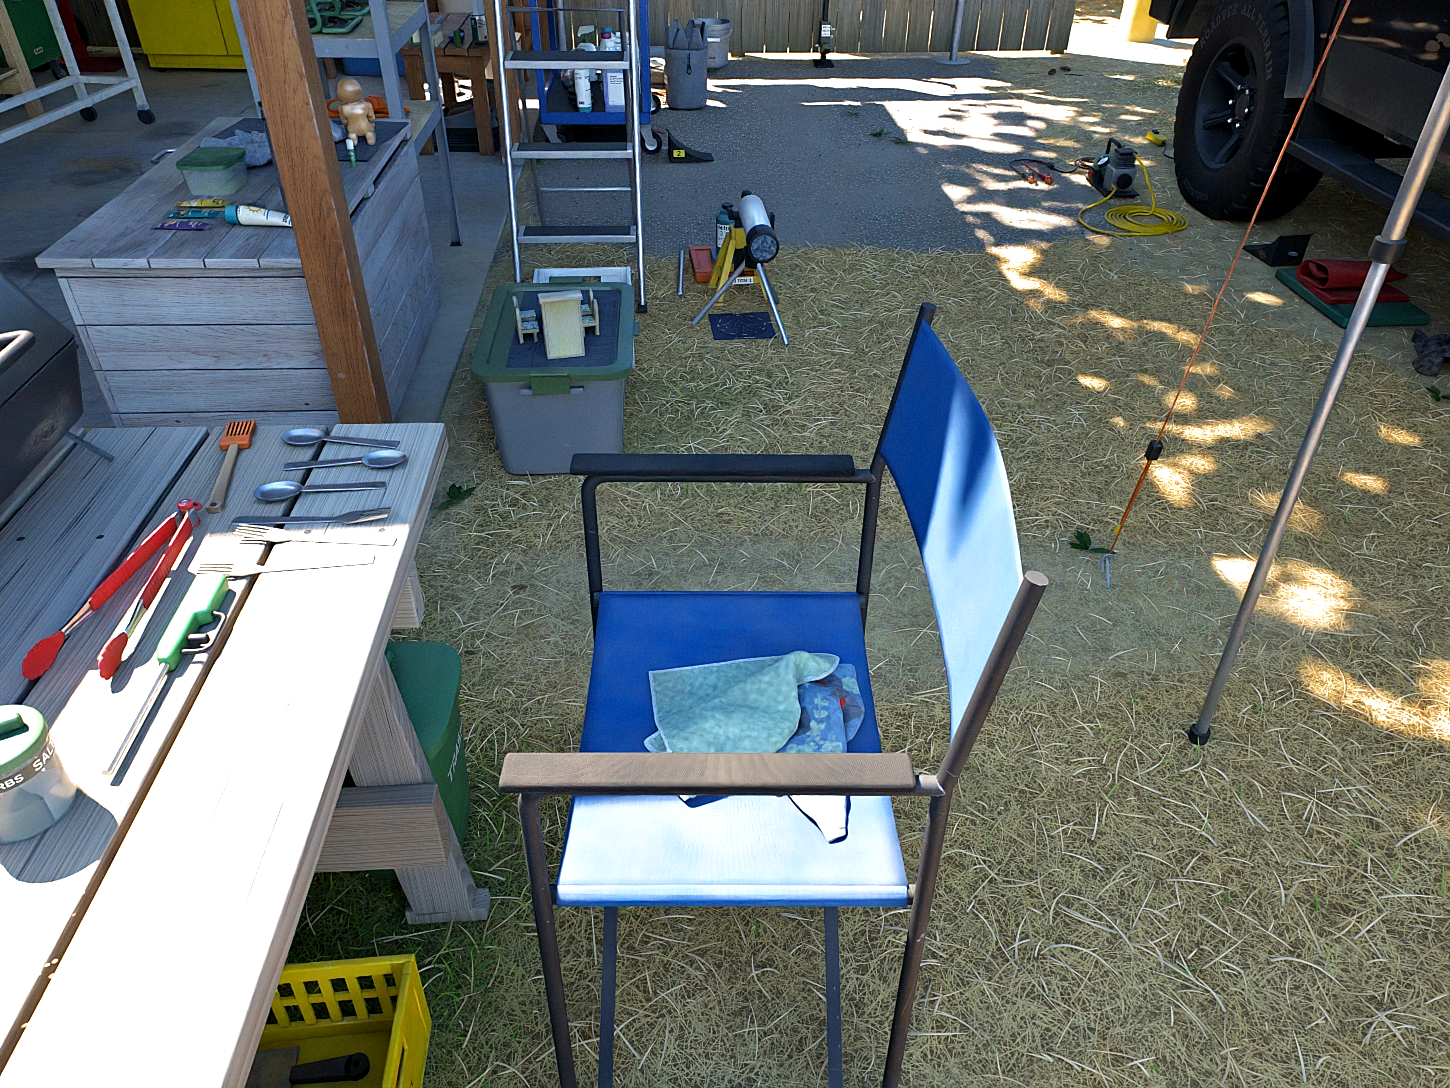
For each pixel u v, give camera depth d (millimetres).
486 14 4455
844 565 2384
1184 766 1902
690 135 5252
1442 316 3505
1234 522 2533
